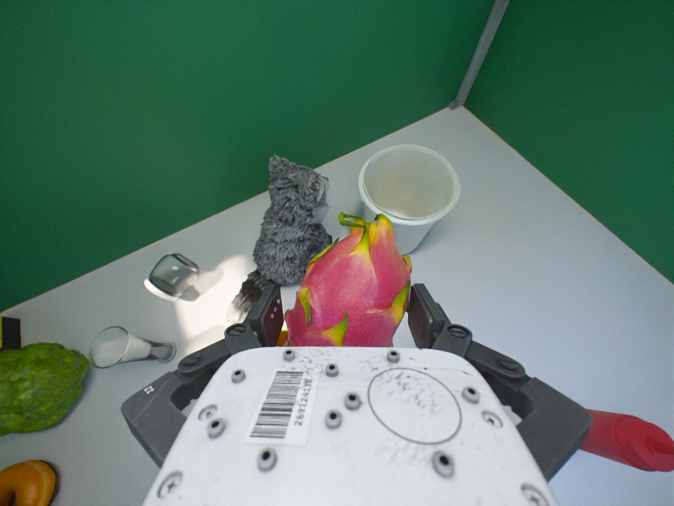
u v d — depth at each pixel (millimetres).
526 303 510
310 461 62
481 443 66
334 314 145
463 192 622
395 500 54
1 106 317
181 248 600
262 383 86
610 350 470
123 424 463
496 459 63
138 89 367
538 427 86
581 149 540
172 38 342
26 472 407
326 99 527
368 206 414
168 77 373
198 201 576
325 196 453
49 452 452
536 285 523
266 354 100
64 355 449
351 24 436
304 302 153
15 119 332
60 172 403
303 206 427
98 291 568
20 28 278
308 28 410
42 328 541
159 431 88
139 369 498
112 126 387
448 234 579
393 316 146
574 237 561
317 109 536
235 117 466
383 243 165
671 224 474
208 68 387
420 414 73
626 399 439
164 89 382
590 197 566
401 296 153
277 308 160
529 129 611
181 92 395
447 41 559
